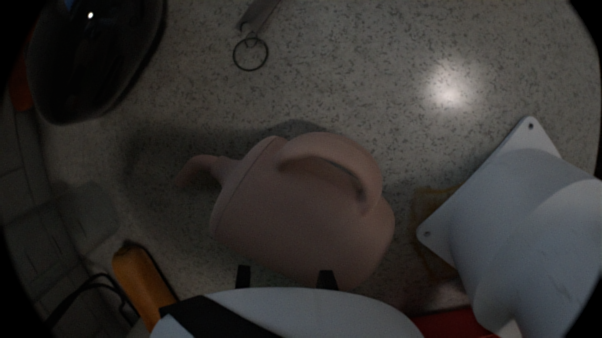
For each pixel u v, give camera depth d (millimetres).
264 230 129
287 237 129
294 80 178
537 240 103
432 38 153
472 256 135
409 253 203
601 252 64
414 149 178
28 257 118
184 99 194
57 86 115
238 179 129
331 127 183
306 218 129
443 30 150
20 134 213
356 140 183
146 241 251
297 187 133
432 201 187
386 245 138
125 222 249
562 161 122
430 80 162
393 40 158
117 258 220
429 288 212
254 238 131
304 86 178
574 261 75
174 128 203
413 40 156
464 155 173
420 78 163
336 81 173
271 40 171
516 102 154
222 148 201
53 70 108
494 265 114
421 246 200
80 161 238
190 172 186
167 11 173
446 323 197
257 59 177
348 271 131
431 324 203
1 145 179
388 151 182
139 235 250
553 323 65
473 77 156
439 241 190
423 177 183
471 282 129
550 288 79
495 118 161
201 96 191
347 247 129
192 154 207
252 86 183
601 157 862
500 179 143
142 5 127
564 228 94
